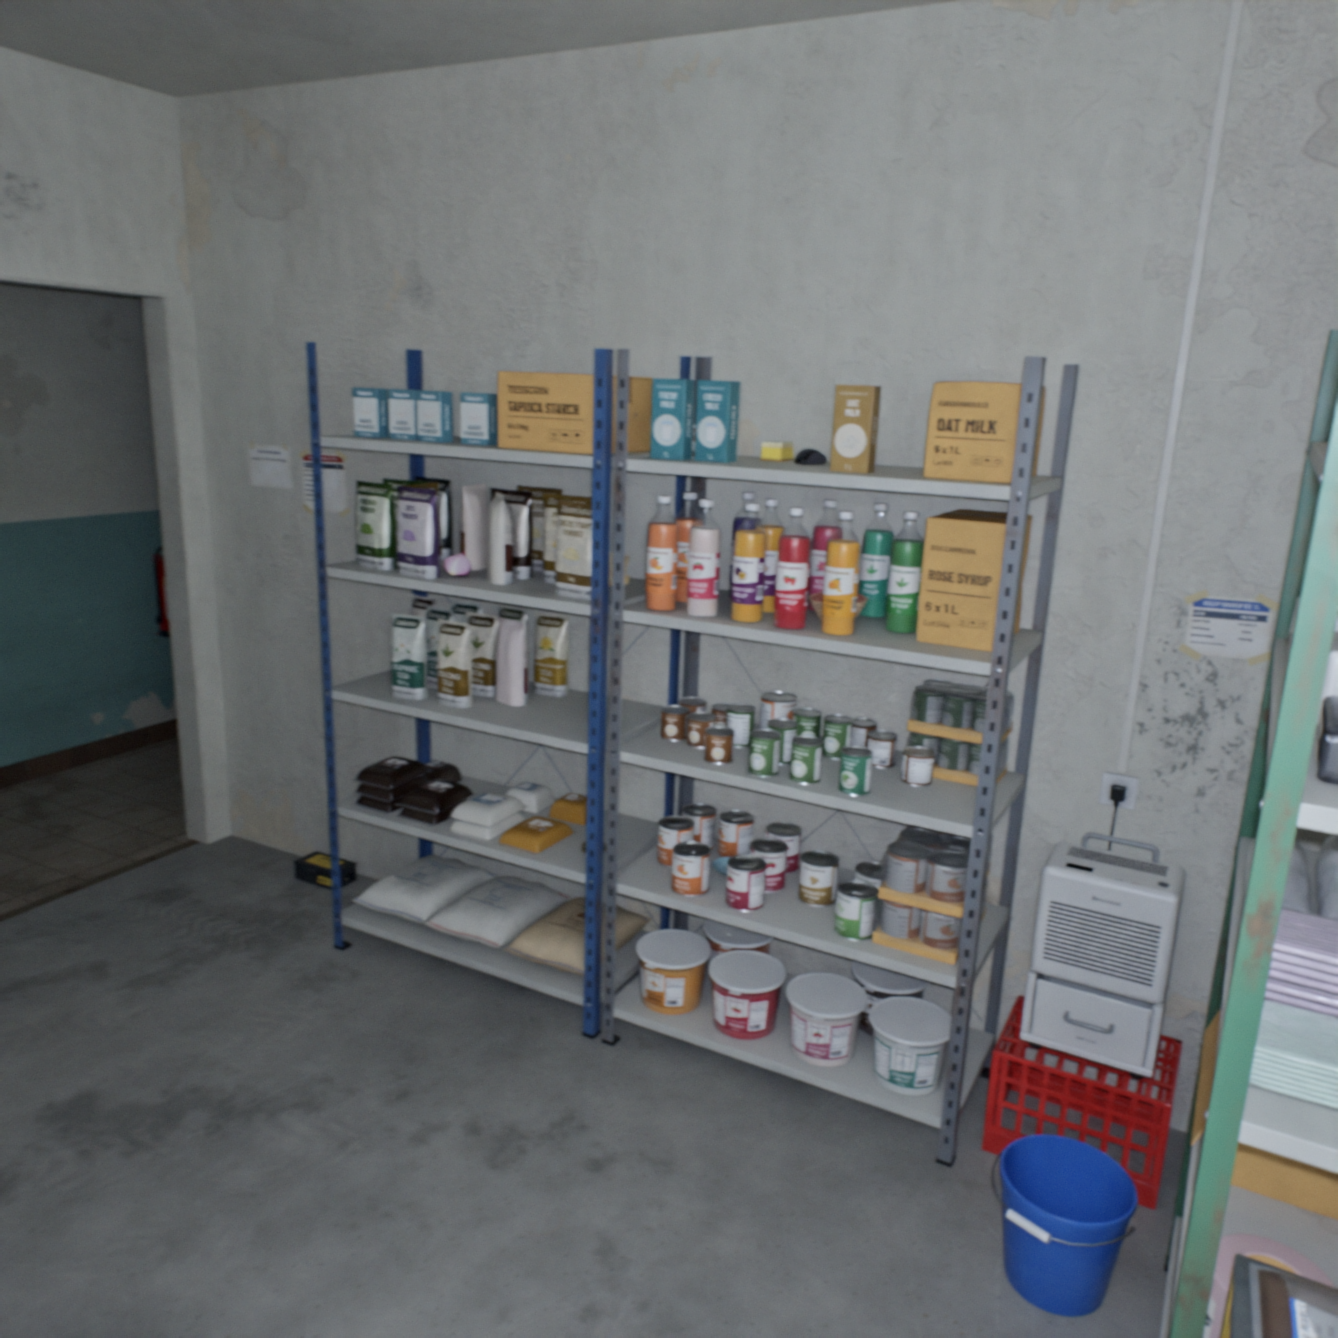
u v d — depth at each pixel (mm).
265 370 3831
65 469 4871
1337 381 1941
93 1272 2286
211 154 3743
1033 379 2221
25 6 2883
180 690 4232
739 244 2927
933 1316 2249
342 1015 3218
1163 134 2421
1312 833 2565
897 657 2481
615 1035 3146
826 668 3058
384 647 3835
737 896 2850
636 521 3250
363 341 3599
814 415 2925
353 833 4102
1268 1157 1803
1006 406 2339
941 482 2354
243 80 3505
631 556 3283
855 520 2930
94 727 5180
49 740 4995
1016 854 2870
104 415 4993
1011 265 2620
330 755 3418
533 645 3525
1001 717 2397
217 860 4204
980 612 2479
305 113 3519
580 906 3444
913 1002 2871
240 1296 2237
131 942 3586
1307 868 2026
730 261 2948
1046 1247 2221
